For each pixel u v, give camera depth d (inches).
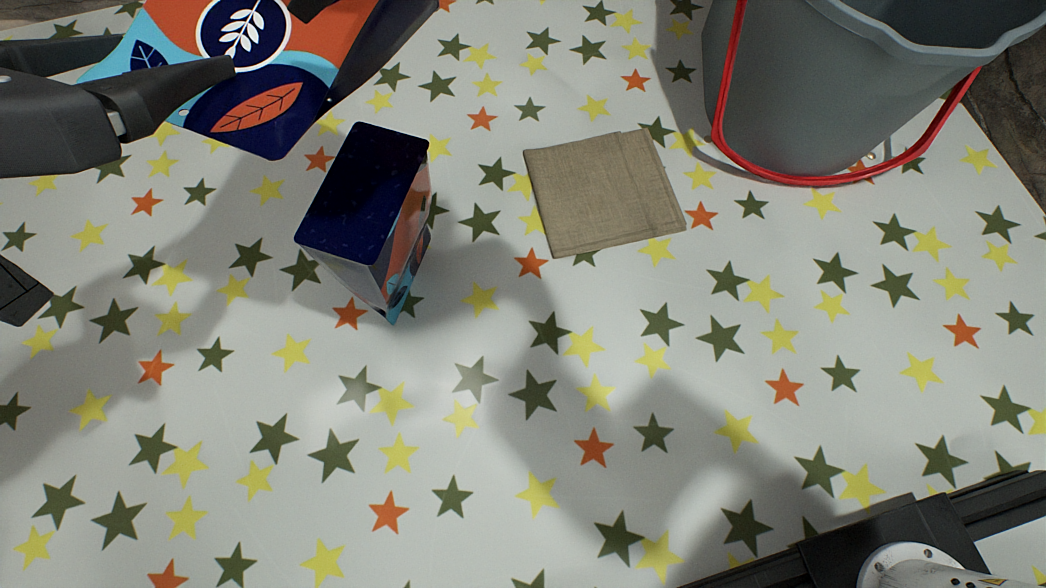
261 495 22.73
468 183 28.23
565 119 29.66
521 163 28.64
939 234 26.83
